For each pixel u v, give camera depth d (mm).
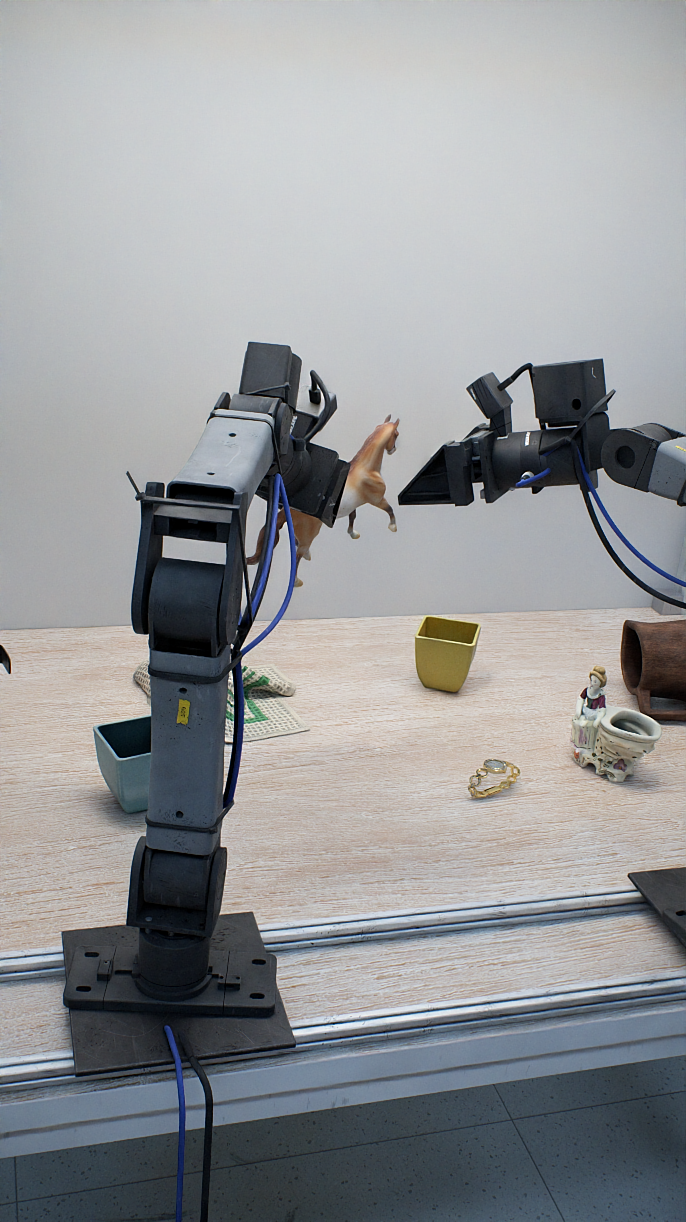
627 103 1801
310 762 1566
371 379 1863
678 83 1810
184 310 1746
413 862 1377
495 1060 1142
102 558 1860
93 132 1622
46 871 1306
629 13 1750
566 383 1270
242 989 1106
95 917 1241
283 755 1577
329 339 1820
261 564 1076
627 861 1414
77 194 1647
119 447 1799
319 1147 1939
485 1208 1857
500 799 1520
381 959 1216
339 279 1789
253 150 1685
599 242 1875
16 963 1137
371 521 1957
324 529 1940
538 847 1426
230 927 1202
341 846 1395
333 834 1417
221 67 1633
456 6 1683
